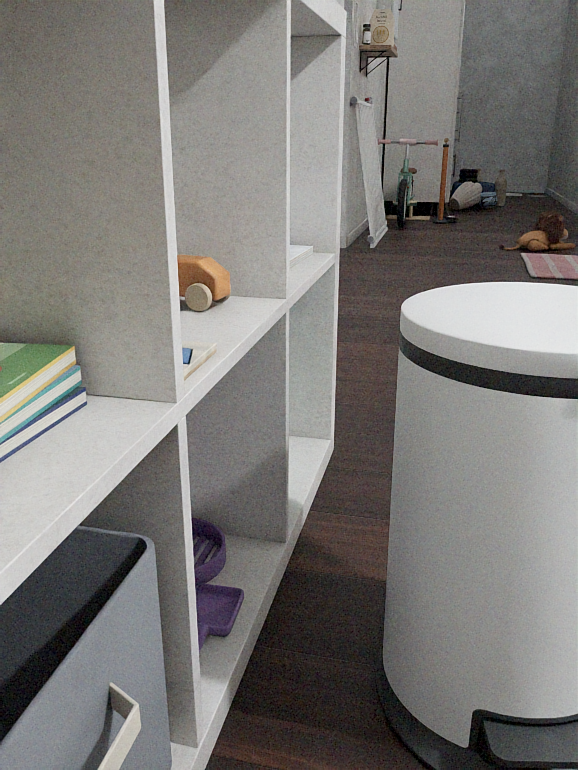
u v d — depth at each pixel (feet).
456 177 24.463
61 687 1.320
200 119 2.551
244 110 2.503
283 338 2.778
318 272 3.338
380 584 3.036
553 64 22.542
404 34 15.531
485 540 1.894
